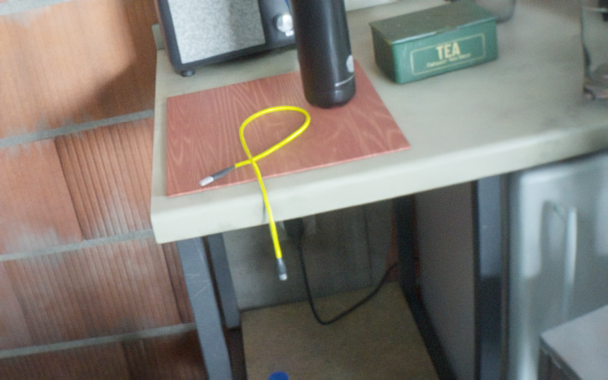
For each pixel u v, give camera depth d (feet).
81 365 5.526
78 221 5.097
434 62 3.288
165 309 5.323
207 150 3.161
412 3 4.240
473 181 2.905
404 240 4.777
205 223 2.807
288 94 3.480
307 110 3.284
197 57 3.901
